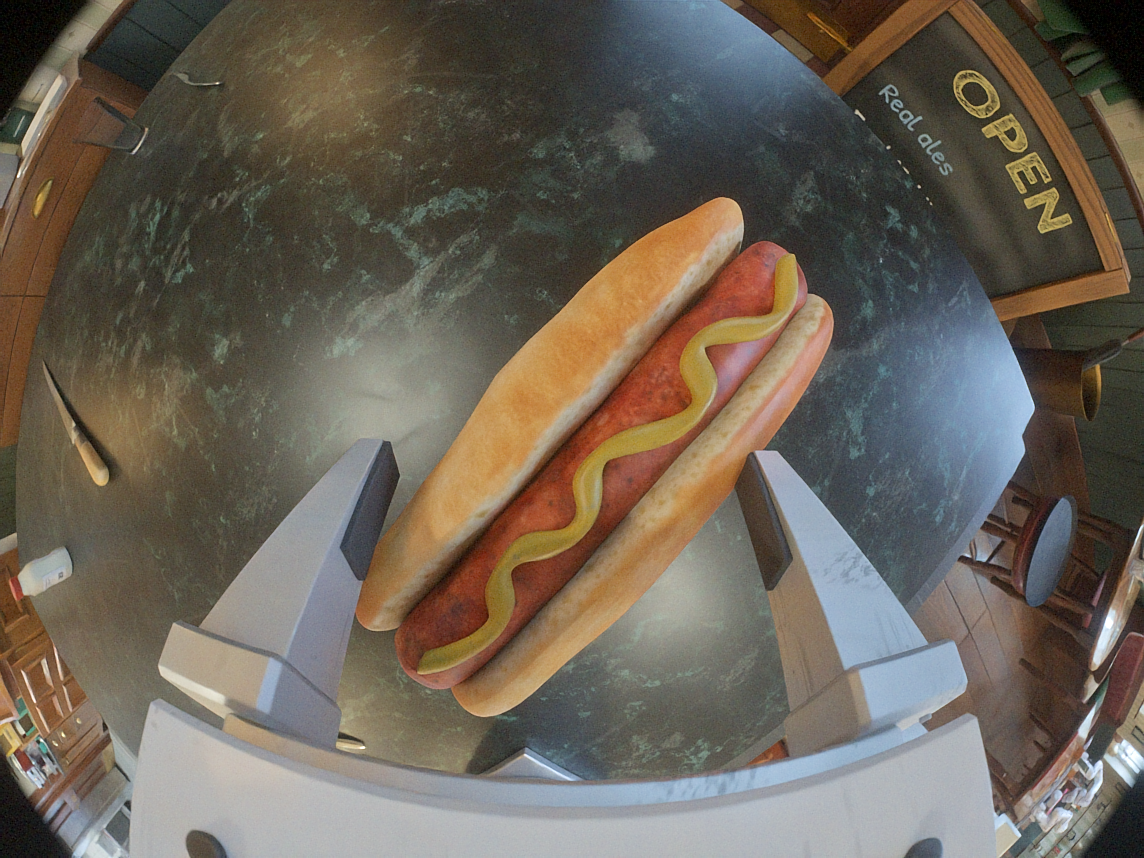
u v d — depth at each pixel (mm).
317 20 299
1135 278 380
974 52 244
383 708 423
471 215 349
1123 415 676
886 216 346
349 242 350
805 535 83
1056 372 777
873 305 360
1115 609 511
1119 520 846
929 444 381
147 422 372
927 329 363
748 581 399
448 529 93
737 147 339
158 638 420
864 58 416
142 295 348
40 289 391
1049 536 746
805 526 85
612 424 101
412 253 353
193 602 407
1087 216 249
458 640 92
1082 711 699
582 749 430
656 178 345
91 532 396
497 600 90
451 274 357
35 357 348
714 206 102
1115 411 722
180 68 289
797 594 78
